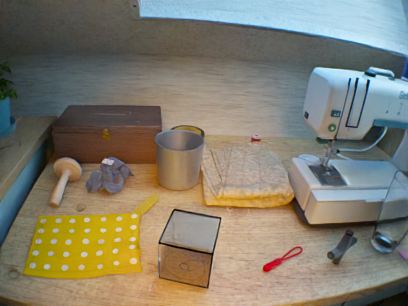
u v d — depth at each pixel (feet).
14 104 2.621
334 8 2.232
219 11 2.007
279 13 2.141
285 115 3.091
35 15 1.731
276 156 2.520
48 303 1.118
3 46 2.162
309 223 1.777
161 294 1.284
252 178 2.092
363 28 2.272
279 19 2.080
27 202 1.736
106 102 2.770
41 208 1.709
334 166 2.009
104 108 2.484
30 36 2.059
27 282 1.191
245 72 2.824
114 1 1.684
